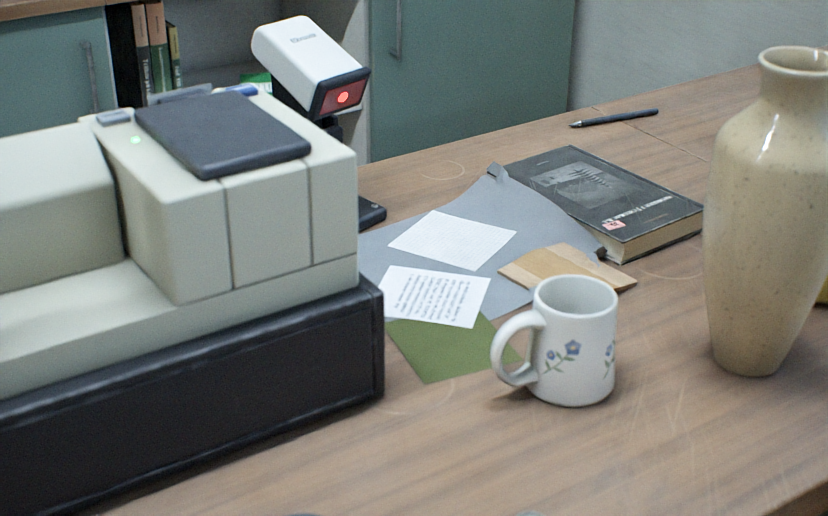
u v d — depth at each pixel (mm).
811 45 2278
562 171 1285
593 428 914
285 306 873
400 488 848
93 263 865
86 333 786
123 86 2483
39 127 2155
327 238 868
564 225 1193
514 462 876
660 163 1377
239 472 862
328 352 892
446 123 2724
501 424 918
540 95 2860
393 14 2503
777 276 901
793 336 956
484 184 1274
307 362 884
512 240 1196
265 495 839
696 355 1009
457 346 1017
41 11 2044
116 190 864
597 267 1135
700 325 1053
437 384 966
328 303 882
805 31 2281
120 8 2354
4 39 2048
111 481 825
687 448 893
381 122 2611
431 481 855
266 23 2826
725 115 1517
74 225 842
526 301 1082
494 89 2764
